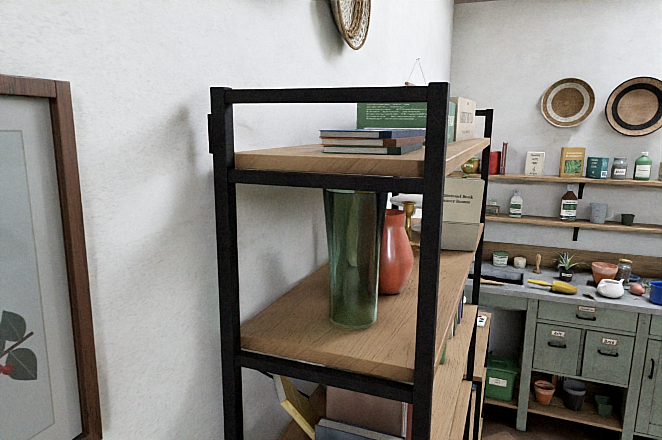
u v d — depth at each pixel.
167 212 0.686
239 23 0.819
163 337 0.701
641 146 2.925
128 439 0.652
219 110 0.714
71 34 0.520
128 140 0.607
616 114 2.914
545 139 3.107
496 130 3.203
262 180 0.713
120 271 0.612
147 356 0.673
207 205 0.775
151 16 0.627
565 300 2.664
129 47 0.597
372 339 0.802
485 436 2.869
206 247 0.782
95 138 0.560
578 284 2.873
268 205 0.970
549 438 2.860
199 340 0.786
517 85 3.106
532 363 2.887
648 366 2.604
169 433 0.733
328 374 0.736
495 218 3.129
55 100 0.487
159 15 0.641
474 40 3.148
